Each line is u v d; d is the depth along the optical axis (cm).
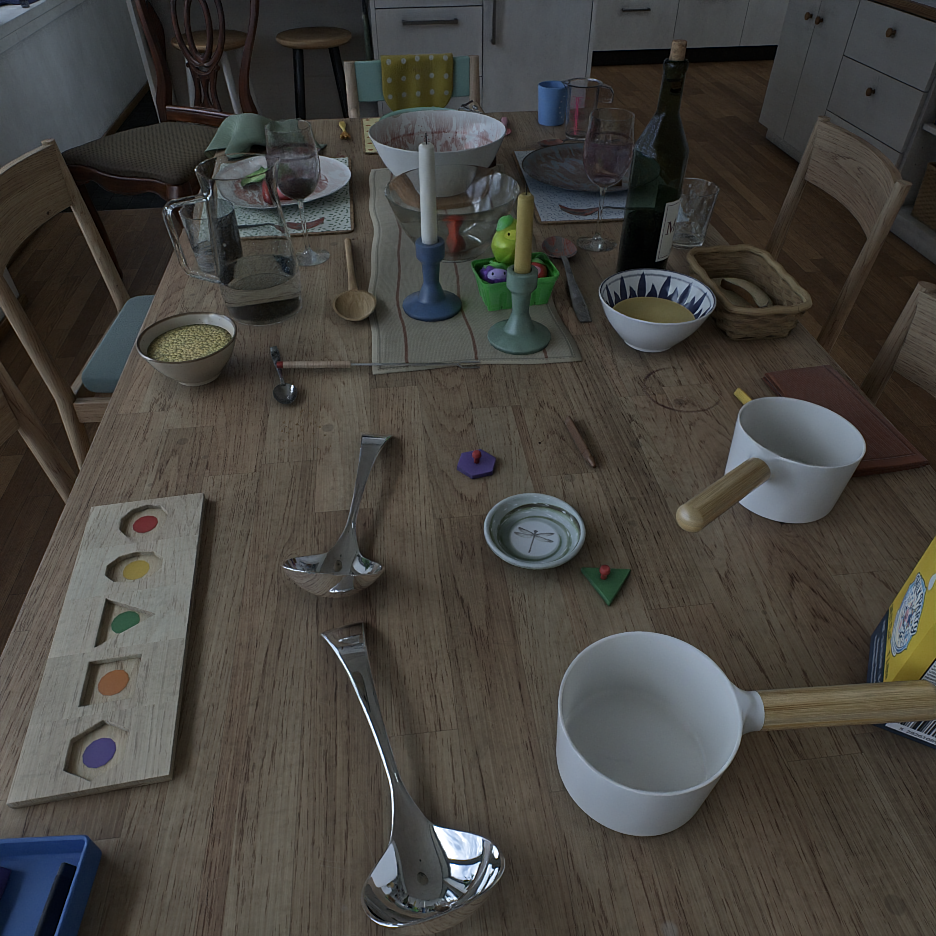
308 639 60.9
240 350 94.8
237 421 83.4
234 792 51.2
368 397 86.8
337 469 77.1
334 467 77.3
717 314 96.7
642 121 412.7
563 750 48.6
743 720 46.5
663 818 46.3
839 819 49.6
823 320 245.3
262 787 51.5
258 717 55.6
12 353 232.4
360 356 93.6
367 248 117.7
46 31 329.5
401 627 61.8
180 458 78.5
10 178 134.0
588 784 46.7
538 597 64.1
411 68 194.1
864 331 239.9
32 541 170.8
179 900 46.1
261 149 154.5
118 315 158.6
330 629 61.1
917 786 51.3
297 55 289.8
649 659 53.6
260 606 63.5
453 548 68.5
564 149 147.2
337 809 50.3
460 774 52.1
